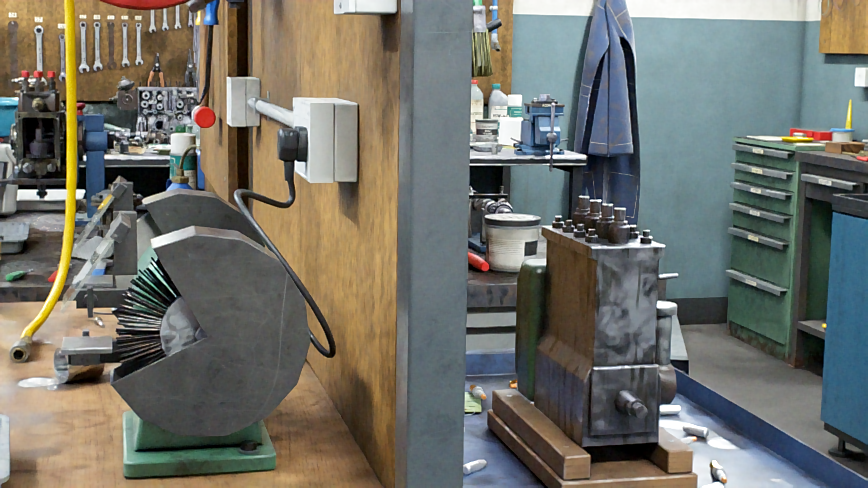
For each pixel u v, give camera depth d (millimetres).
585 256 1475
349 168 1302
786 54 6281
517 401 1655
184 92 5482
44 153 2983
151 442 1237
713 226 6323
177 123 5487
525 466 1566
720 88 6228
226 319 1115
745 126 6286
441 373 1104
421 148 1072
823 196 5270
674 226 6276
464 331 1103
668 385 1523
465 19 1065
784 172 5558
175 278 1100
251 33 2298
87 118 3050
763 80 6273
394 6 1111
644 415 1419
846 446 4431
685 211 6278
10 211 3144
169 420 1116
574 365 1498
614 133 5996
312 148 1290
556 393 1550
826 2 6011
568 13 6004
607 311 1452
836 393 4255
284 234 1892
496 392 1697
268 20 2041
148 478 1211
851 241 4153
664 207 6250
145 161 4650
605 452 1543
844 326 4202
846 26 5850
